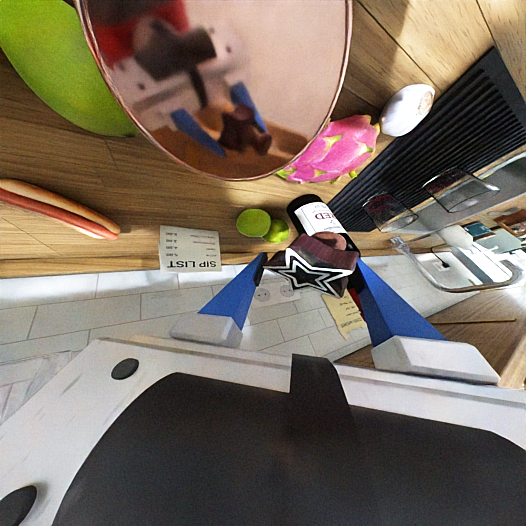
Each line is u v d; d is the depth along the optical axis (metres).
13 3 0.078
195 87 0.076
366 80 0.167
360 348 0.504
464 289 0.557
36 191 0.183
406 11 0.130
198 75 0.073
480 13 0.140
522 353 0.302
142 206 0.259
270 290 0.495
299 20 0.065
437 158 0.289
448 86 0.189
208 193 0.263
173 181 0.229
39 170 0.181
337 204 0.369
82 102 0.101
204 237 0.353
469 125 0.243
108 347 0.052
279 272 0.102
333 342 0.475
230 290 0.081
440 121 0.221
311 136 0.110
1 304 0.284
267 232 0.332
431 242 1.002
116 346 0.052
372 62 0.155
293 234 0.475
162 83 0.073
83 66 0.092
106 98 0.103
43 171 0.183
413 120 0.179
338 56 0.077
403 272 0.856
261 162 0.121
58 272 0.326
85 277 0.349
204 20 0.060
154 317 0.353
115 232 0.262
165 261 0.301
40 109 0.138
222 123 0.092
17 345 0.265
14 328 0.274
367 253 0.804
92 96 0.100
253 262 0.102
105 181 0.209
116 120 0.115
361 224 0.495
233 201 0.293
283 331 0.440
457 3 0.132
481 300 0.812
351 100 0.181
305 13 0.064
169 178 0.224
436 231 0.784
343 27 0.069
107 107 0.107
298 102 0.091
